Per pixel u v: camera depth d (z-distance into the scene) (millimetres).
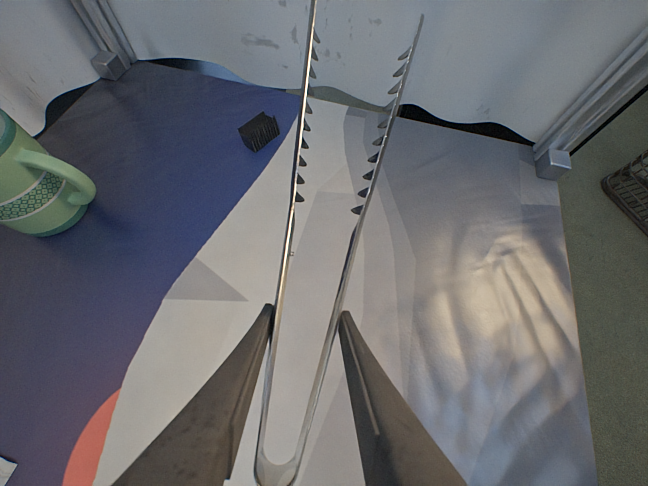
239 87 445
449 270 319
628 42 295
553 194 374
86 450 233
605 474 903
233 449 65
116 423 243
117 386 255
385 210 352
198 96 432
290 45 391
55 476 225
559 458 244
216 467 55
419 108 949
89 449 234
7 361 260
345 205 353
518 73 363
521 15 303
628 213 1354
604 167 1503
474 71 361
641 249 1284
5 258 305
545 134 388
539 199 369
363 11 346
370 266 317
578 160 1518
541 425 255
